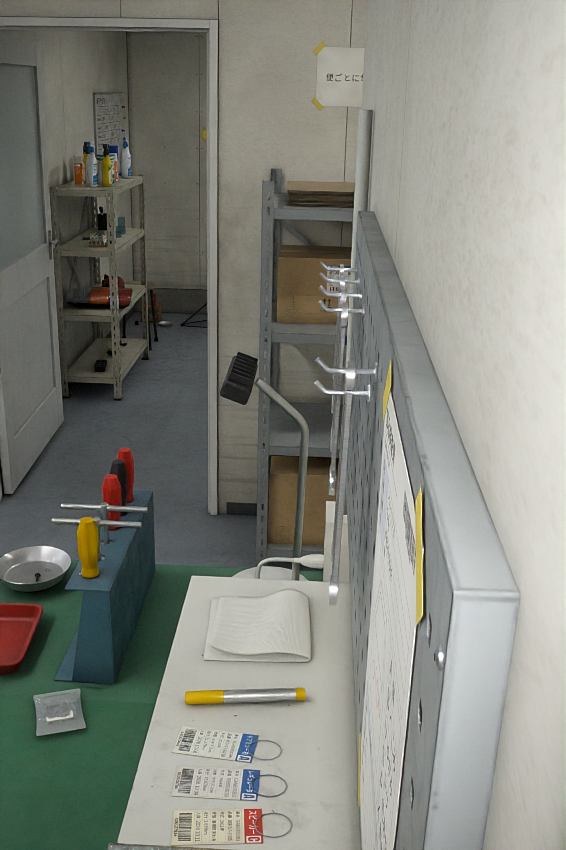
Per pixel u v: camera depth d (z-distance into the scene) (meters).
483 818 0.292
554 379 0.234
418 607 0.332
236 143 3.372
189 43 6.655
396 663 0.405
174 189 7.046
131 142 6.933
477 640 0.267
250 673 1.107
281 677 1.101
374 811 0.486
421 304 0.549
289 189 3.009
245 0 3.192
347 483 1.094
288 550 3.396
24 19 3.236
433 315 0.489
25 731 1.337
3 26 3.269
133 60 6.717
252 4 3.196
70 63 5.241
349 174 3.393
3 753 1.290
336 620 1.224
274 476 3.335
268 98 3.309
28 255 4.186
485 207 0.343
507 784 0.266
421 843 0.304
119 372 5.255
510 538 0.278
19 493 4.073
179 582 1.763
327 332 3.116
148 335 6.100
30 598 1.692
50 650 1.537
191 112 6.832
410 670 0.350
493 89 0.335
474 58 0.381
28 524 3.788
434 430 0.388
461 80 0.416
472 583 0.267
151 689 1.445
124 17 3.232
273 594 1.258
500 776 0.276
